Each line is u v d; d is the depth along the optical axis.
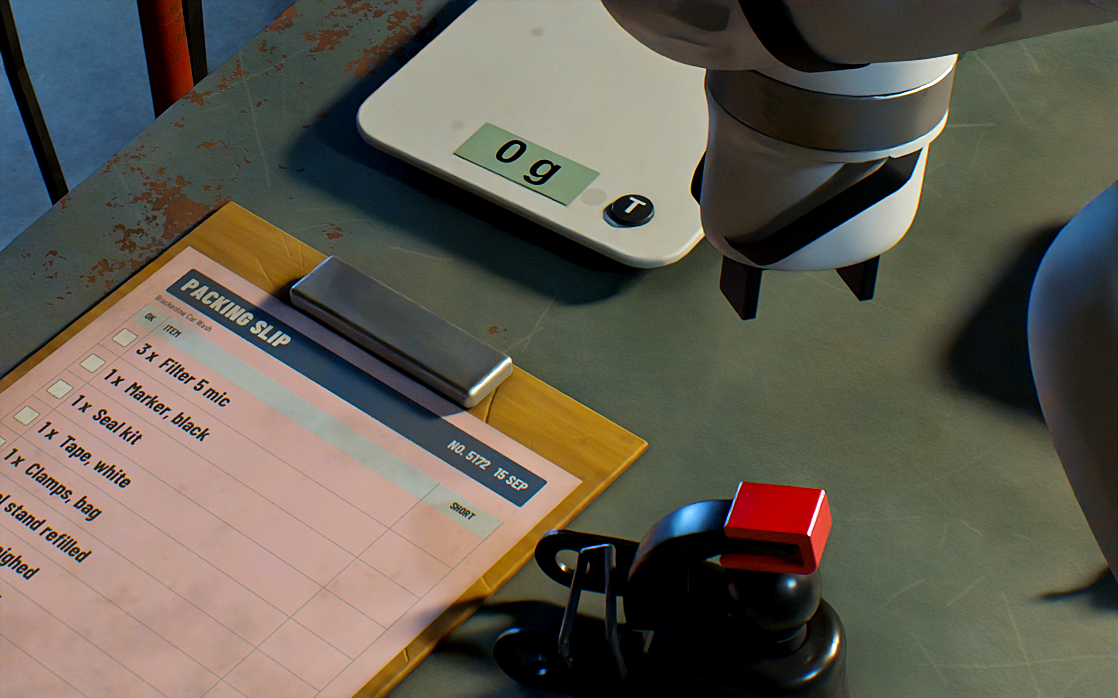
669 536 1.096
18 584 1.202
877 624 1.161
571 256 1.324
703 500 1.214
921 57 0.859
